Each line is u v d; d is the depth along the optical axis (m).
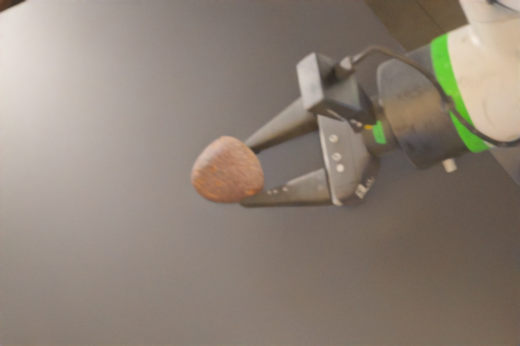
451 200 0.887
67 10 1.018
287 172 0.905
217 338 0.813
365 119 0.637
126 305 0.830
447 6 2.043
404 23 2.017
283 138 0.715
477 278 0.843
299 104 0.704
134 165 0.910
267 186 0.896
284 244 0.862
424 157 0.644
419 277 0.844
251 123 0.936
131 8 1.019
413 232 0.868
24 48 0.990
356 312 0.826
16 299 0.834
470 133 0.622
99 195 0.892
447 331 0.816
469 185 0.896
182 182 0.899
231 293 0.836
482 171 0.904
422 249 0.859
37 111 0.945
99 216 0.879
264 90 0.958
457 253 0.856
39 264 0.852
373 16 1.011
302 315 0.824
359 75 0.968
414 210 0.881
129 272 0.848
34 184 0.899
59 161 0.913
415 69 0.624
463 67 0.604
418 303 0.830
